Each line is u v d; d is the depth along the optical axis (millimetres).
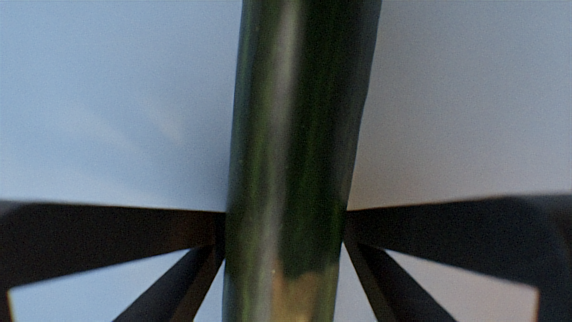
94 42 111
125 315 63
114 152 115
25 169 122
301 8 62
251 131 70
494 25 92
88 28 110
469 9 93
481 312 104
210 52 105
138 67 110
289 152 68
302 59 64
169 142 112
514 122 95
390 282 69
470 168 99
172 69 108
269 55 65
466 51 94
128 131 113
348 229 93
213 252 84
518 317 103
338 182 76
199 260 79
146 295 68
